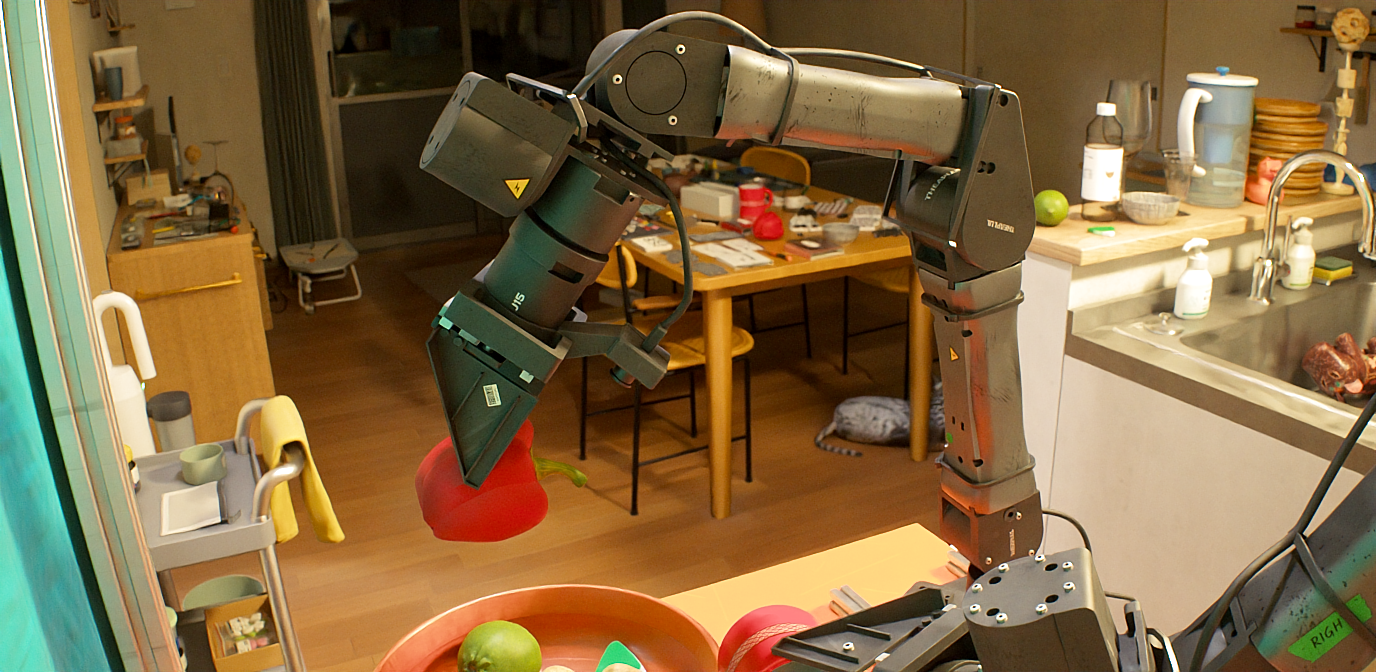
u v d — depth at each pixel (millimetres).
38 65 603
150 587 726
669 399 3320
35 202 632
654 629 823
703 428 3464
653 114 603
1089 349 1662
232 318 2874
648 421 3530
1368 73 3166
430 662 791
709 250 2809
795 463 3193
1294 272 1874
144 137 5156
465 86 582
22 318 655
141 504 1432
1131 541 1640
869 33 5645
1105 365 1636
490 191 580
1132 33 4099
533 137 575
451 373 617
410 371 4044
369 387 3887
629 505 2960
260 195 5535
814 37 6120
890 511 2881
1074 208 1918
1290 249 1882
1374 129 3208
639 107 599
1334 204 1973
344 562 2668
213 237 2815
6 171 611
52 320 650
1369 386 1815
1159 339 1646
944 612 584
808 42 6186
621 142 628
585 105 579
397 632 2365
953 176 709
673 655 813
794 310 4669
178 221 3003
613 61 578
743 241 2896
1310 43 3365
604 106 611
